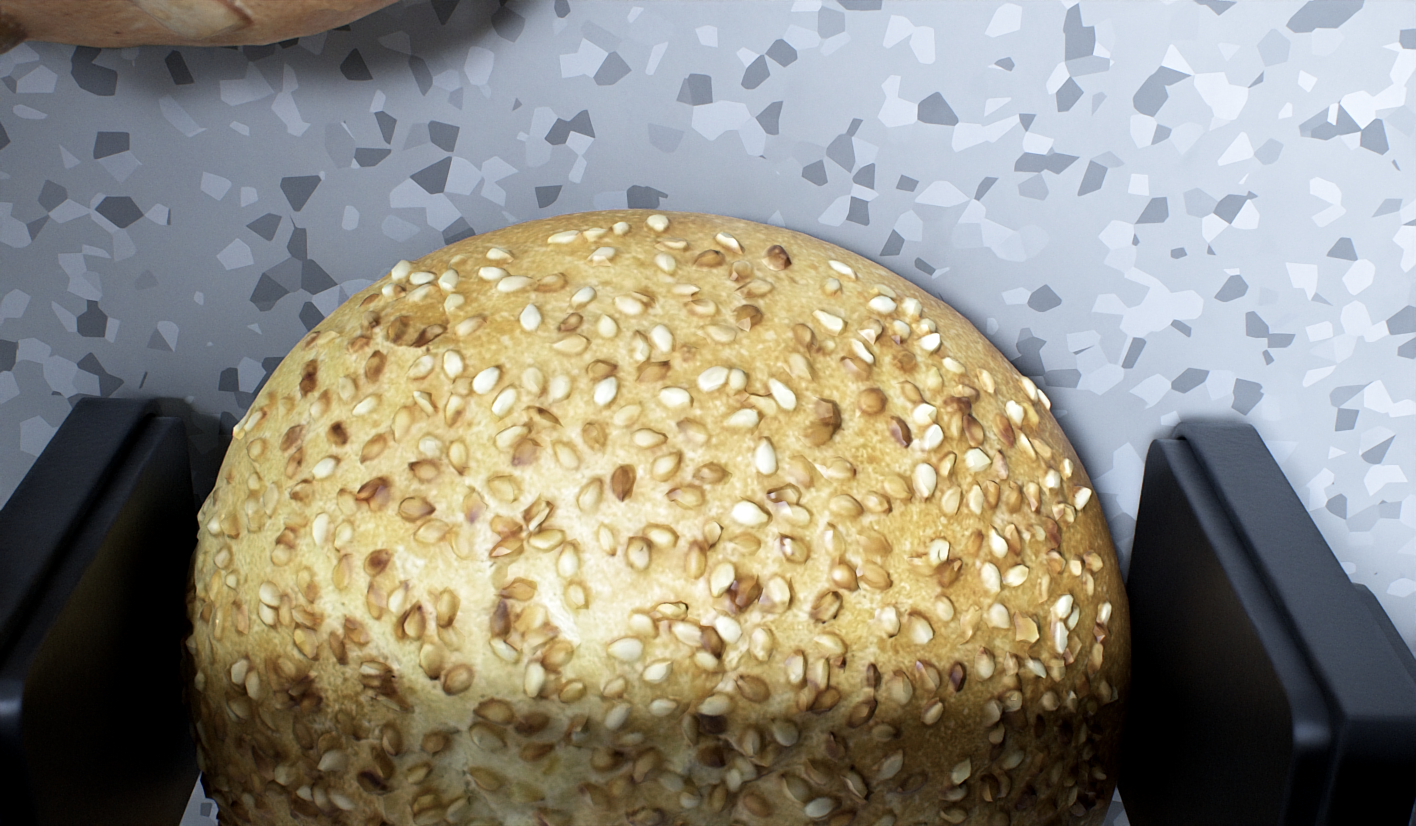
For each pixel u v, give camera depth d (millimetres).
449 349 115
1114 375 143
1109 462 146
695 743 113
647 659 111
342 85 129
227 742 123
